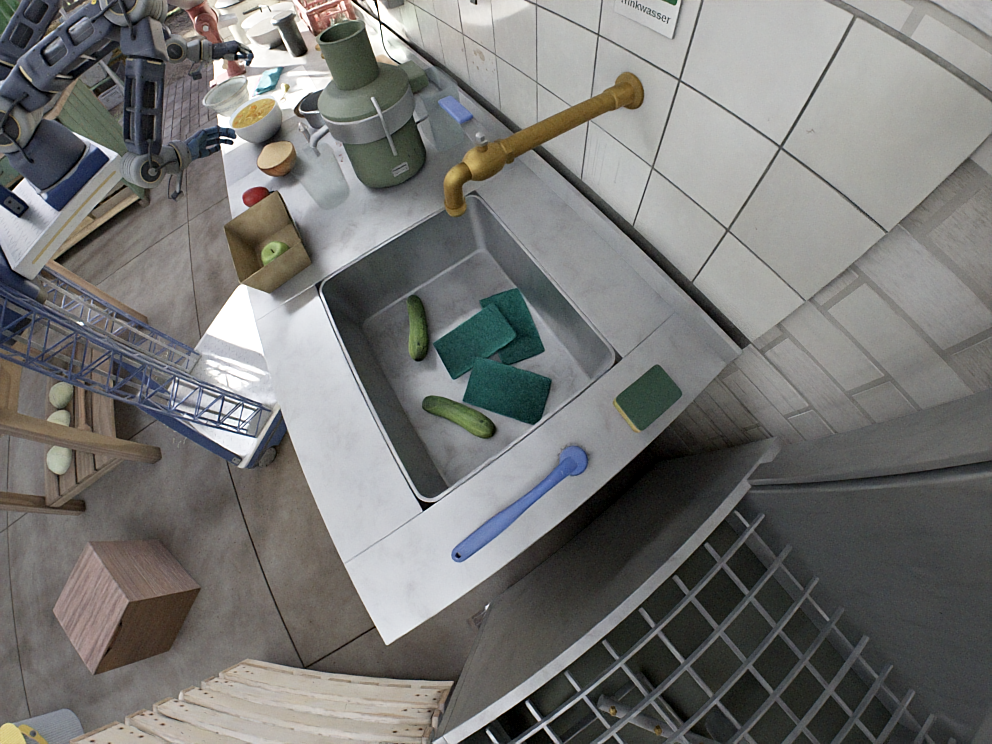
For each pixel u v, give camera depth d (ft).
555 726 1.452
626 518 2.646
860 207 1.001
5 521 3.158
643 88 1.560
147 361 2.361
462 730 1.098
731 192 1.460
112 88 10.039
